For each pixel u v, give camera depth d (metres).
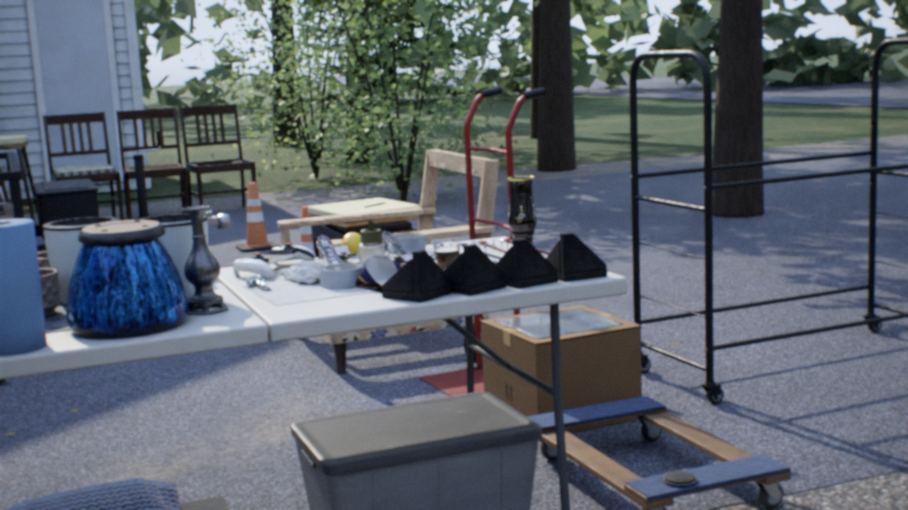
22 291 2.368
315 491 3.059
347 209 5.805
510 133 4.291
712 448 3.429
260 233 8.052
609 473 3.270
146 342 2.453
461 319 4.959
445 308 2.694
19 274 2.360
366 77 10.039
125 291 2.460
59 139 11.866
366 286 2.885
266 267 3.039
